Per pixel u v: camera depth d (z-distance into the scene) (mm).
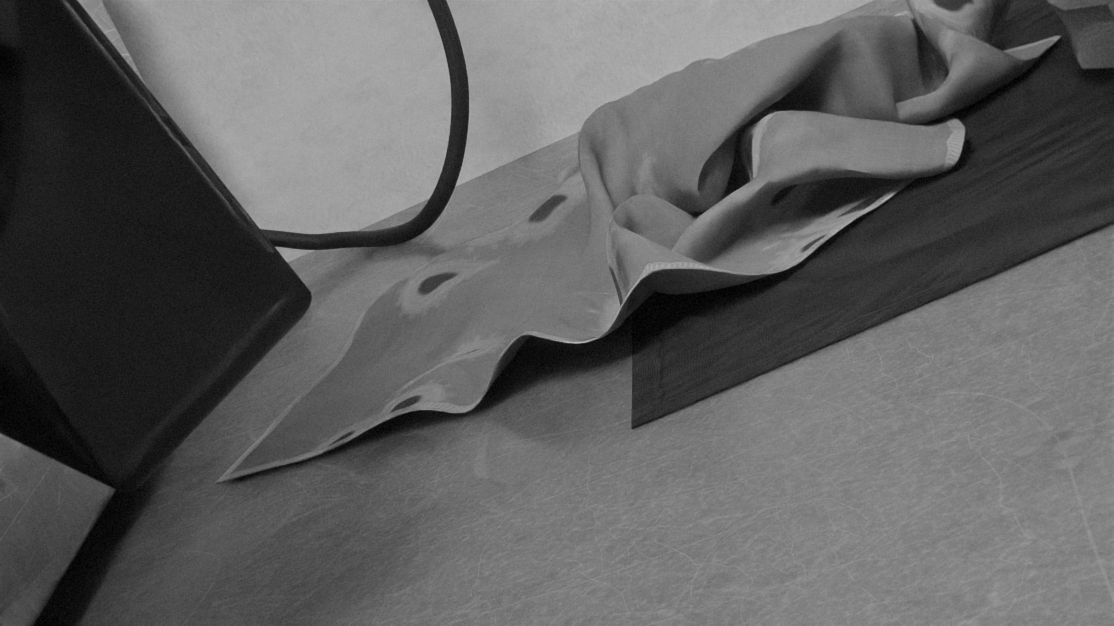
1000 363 479
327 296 843
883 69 645
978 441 446
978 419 456
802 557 433
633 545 478
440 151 924
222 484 668
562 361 627
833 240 613
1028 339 484
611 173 712
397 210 933
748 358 554
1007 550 396
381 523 568
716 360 564
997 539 402
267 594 556
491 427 600
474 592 495
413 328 719
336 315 806
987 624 374
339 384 706
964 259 549
